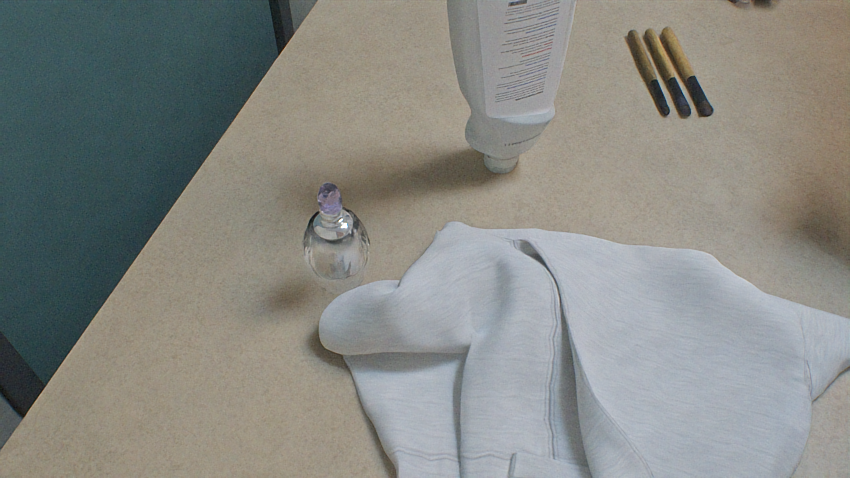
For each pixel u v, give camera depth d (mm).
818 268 582
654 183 642
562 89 723
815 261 586
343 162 661
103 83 1148
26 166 1027
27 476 479
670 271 544
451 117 699
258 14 1598
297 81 734
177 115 1374
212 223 616
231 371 527
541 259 565
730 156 662
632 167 654
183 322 554
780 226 610
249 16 1561
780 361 493
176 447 491
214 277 581
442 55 759
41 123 1037
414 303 497
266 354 536
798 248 595
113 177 1226
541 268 525
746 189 636
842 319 535
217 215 622
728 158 661
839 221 613
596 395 495
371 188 641
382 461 484
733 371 499
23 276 1070
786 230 607
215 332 548
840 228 608
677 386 500
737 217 616
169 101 1338
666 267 548
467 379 496
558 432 486
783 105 706
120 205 1262
